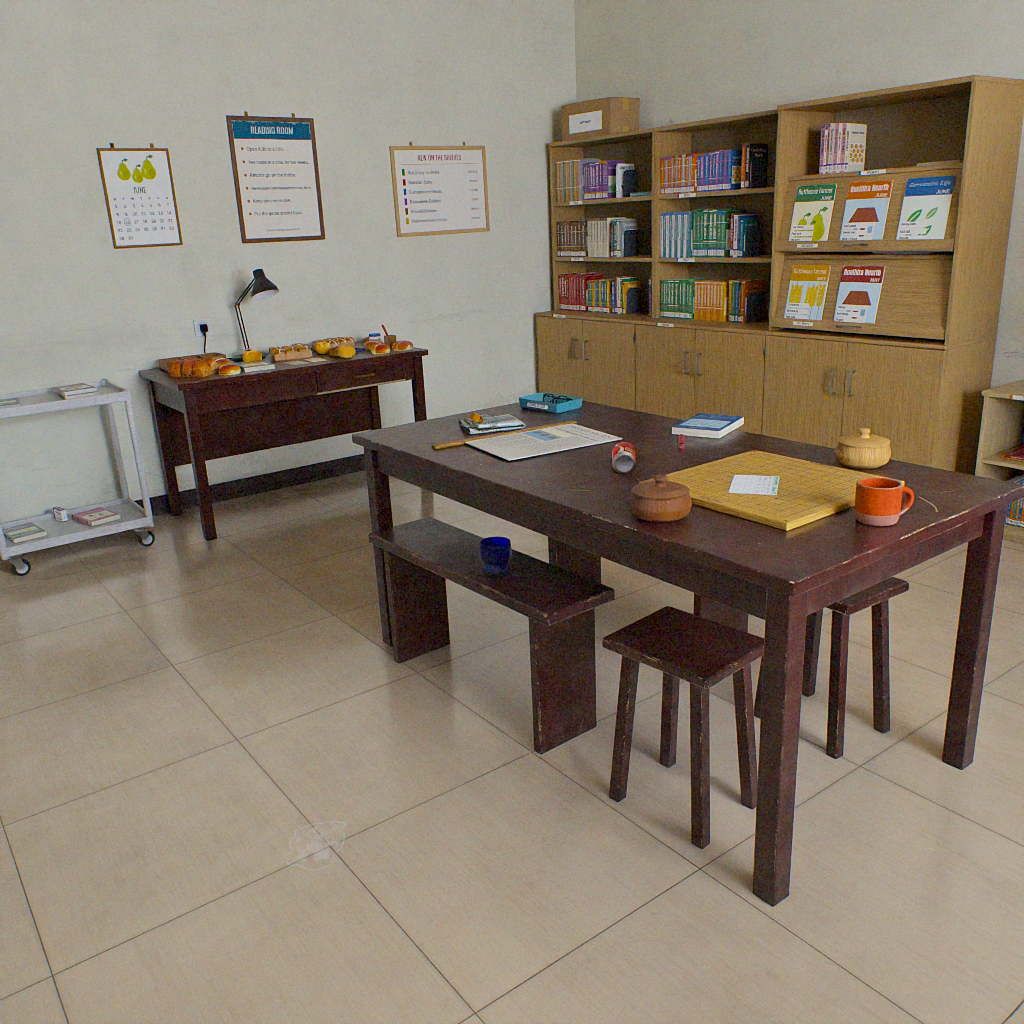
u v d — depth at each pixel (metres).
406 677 2.873
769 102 4.561
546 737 2.417
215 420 4.683
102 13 4.027
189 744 2.555
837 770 2.294
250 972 1.757
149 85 4.205
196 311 4.564
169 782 2.382
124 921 1.905
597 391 5.452
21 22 3.858
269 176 4.621
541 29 5.388
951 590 3.312
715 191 4.611
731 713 2.576
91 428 4.393
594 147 5.586
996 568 2.119
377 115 4.900
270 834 2.157
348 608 3.415
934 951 1.728
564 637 2.375
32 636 3.307
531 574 2.482
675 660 1.967
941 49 3.842
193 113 4.346
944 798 2.166
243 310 4.705
